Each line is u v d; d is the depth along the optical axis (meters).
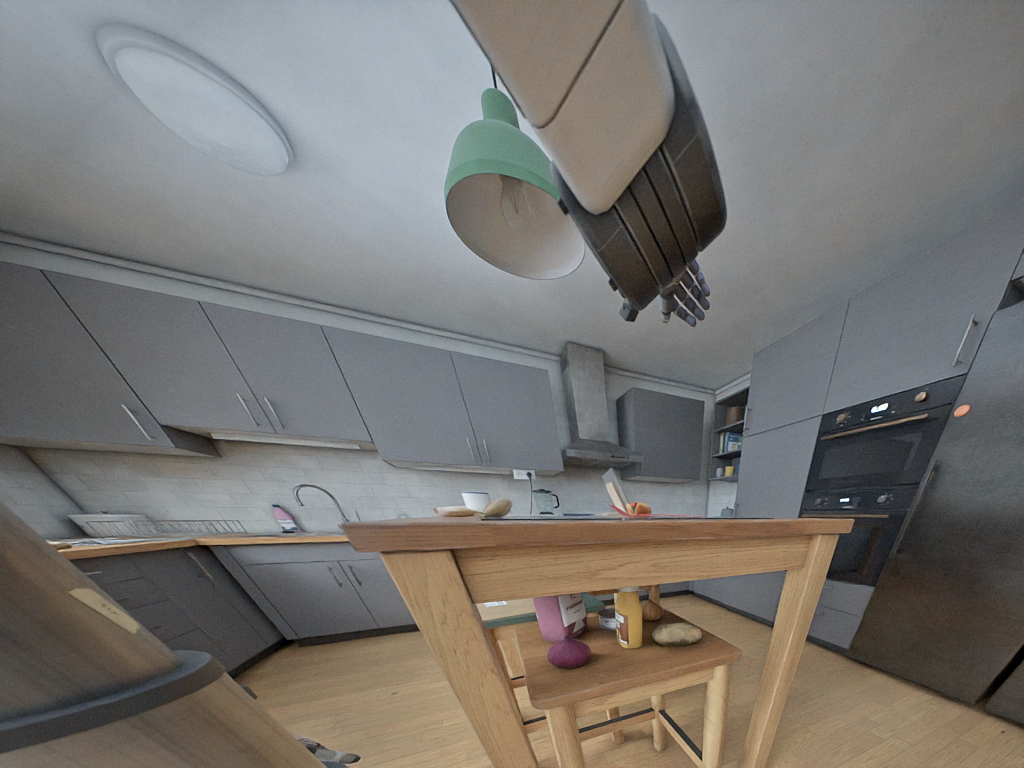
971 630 1.262
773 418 1.800
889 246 1.312
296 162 1.004
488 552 0.331
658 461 2.621
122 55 0.752
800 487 1.774
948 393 1.151
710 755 0.708
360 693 1.488
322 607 1.911
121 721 0.176
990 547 1.146
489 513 0.428
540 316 1.784
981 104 0.857
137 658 0.188
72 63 0.784
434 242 1.299
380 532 0.262
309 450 1.920
